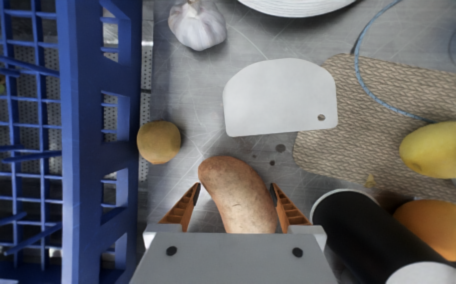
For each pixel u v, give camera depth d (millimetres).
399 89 229
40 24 241
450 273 147
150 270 104
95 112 174
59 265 284
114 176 418
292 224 164
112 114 403
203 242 122
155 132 214
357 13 227
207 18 197
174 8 201
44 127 251
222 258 111
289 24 232
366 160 241
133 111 231
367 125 236
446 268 147
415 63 230
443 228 191
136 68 229
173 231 141
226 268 106
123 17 209
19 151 262
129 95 221
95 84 171
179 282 98
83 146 165
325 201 244
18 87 407
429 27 225
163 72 246
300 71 231
